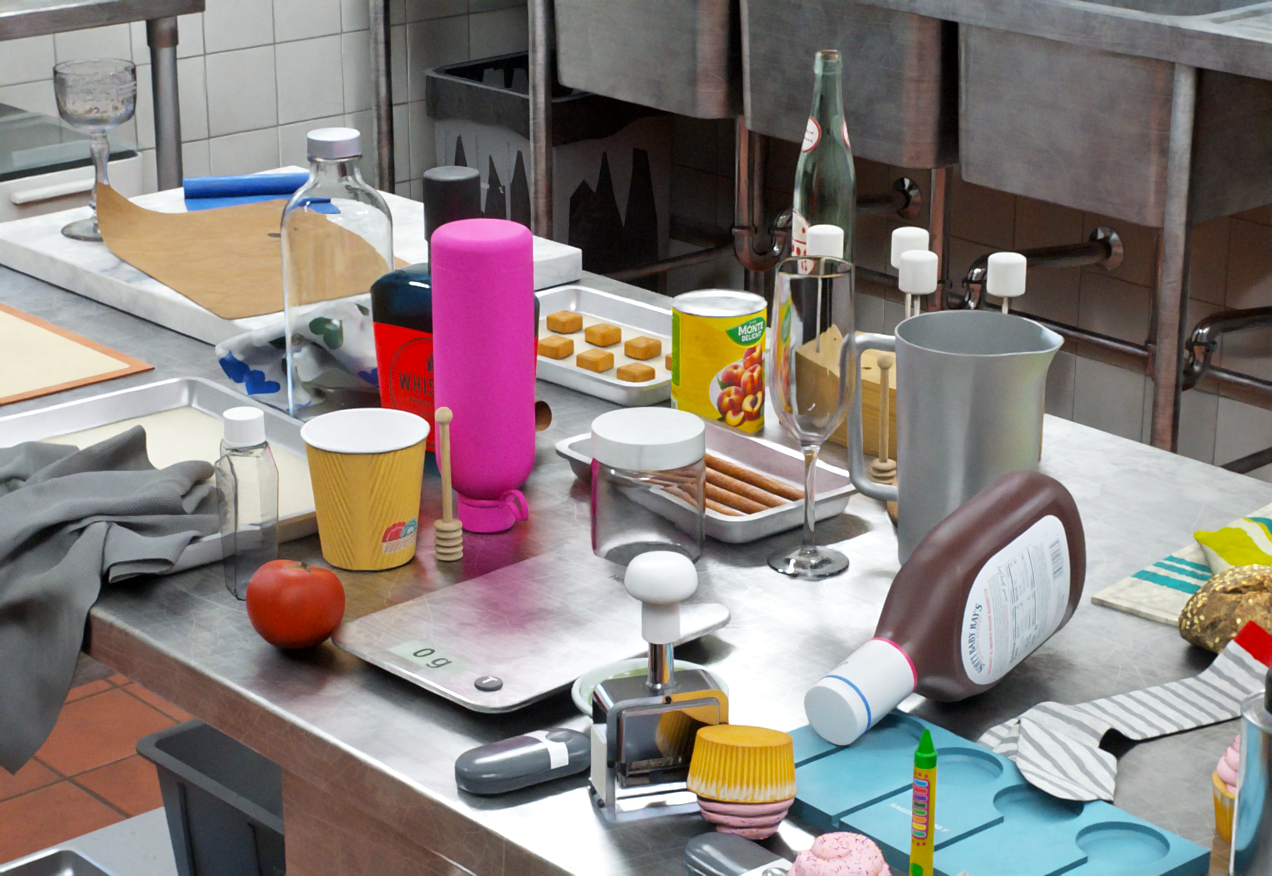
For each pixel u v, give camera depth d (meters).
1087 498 2.057
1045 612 1.725
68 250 2.594
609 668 1.708
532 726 1.679
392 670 1.722
